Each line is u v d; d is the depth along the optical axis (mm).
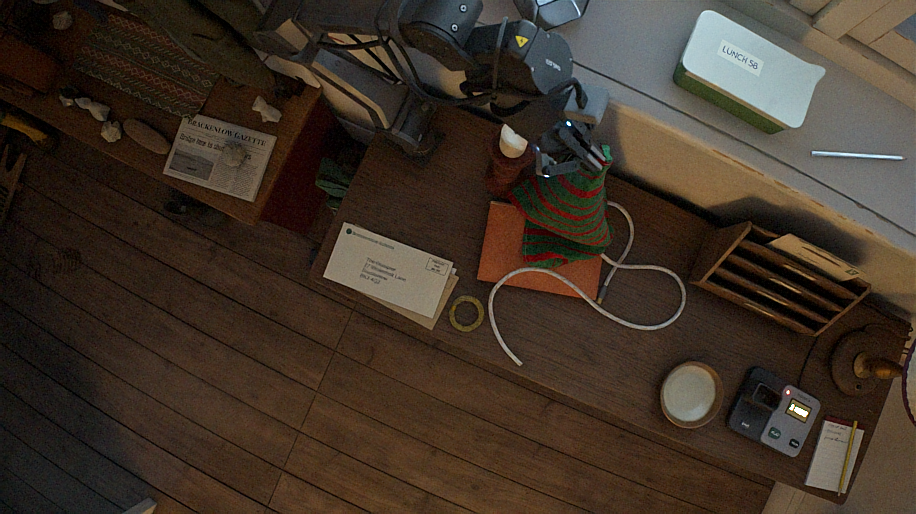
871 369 878
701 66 610
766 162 662
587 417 1720
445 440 1711
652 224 976
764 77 609
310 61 688
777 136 666
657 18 680
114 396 1712
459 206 977
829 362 949
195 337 1737
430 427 1715
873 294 977
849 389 924
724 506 1690
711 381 934
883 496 1233
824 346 955
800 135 666
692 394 941
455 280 960
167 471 1688
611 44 676
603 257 940
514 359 944
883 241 659
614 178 984
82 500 1671
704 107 668
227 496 1683
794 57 613
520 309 959
